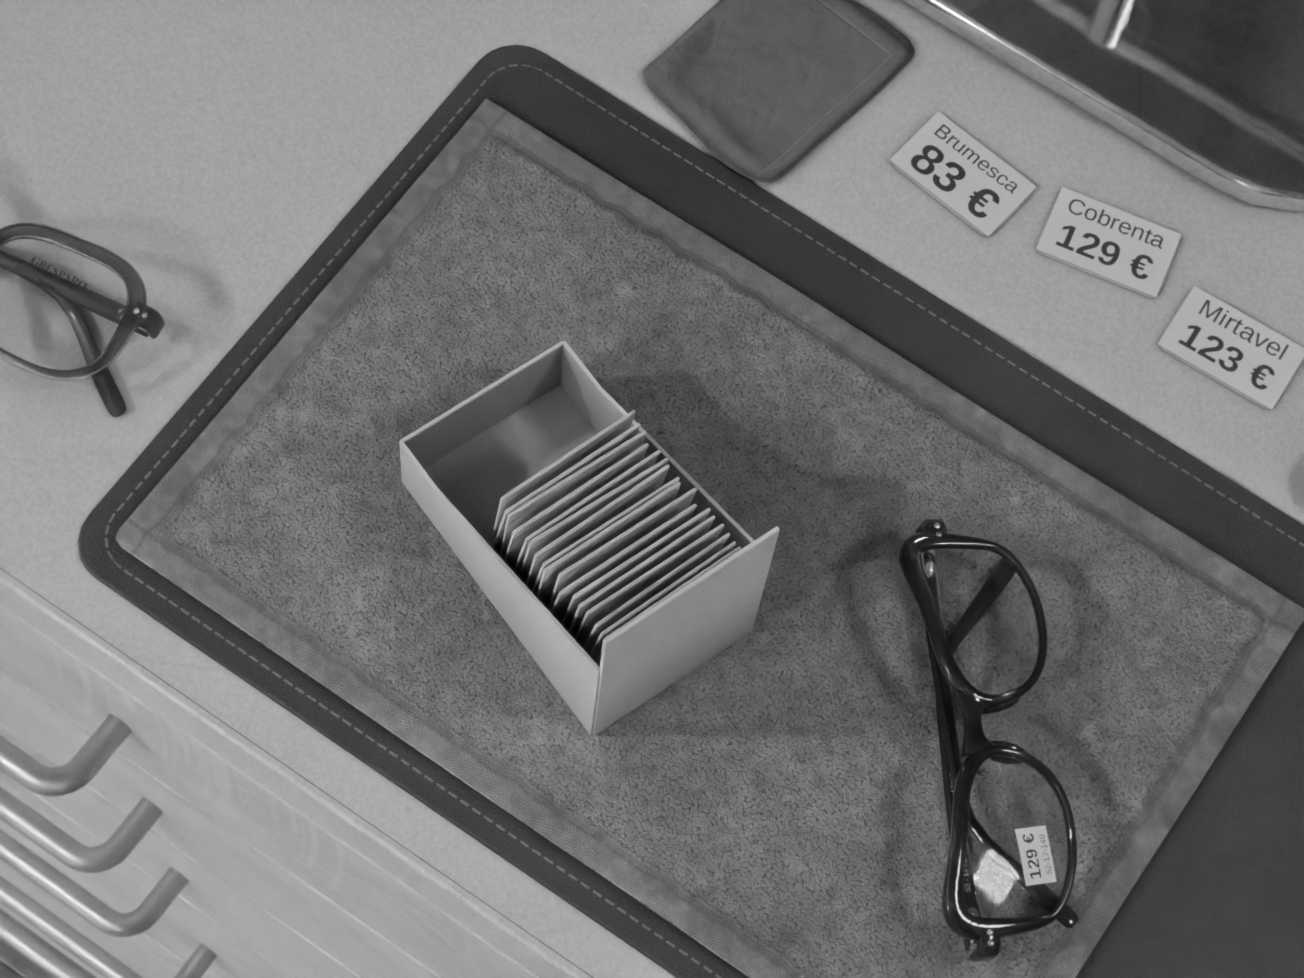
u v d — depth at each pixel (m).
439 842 0.826
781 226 0.917
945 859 0.829
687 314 0.898
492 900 0.820
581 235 0.907
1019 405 0.896
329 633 0.845
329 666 0.841
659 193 0.919
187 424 0.873
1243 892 0.835
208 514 0.858
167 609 0.848
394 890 0.877
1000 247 0.922
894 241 0.920
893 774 0.839
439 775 0.832
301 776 0.831
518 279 0.899
